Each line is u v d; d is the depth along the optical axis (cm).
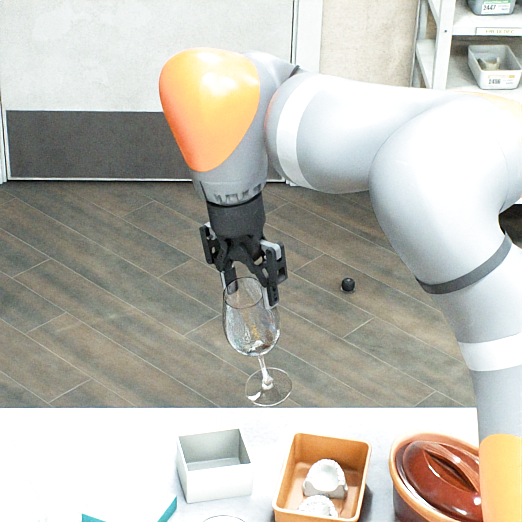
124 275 415.2
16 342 386.3
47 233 433.0
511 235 440.3
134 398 367.7
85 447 222.1
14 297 404.1
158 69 438.1
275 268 188.6
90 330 392.0
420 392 373.4
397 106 159.8
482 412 156.2
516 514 151.7
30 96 441.5
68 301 403.3
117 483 211.5
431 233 146.7
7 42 431.2
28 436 223.9
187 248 428.4
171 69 176.8
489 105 152.0
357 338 392.6
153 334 391.3
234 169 181.1
